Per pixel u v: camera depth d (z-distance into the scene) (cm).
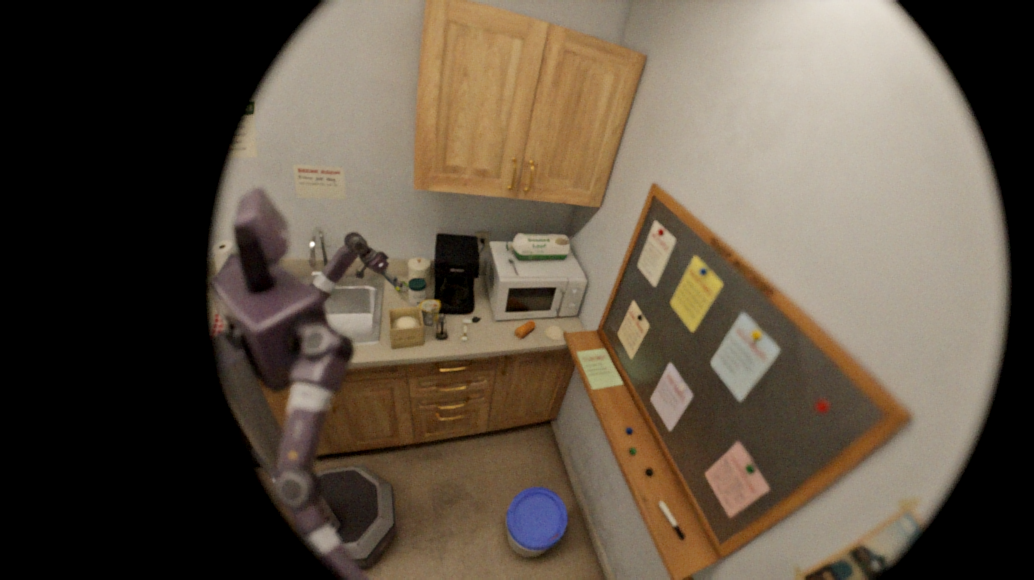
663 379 129.4
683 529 107.7
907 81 59.6
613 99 143.9
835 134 74.5
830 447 74.6
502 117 130.9
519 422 218.5
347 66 120.7
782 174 87.4
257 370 76.7
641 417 140.5
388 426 173.5
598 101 141.4
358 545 129.9
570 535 185.7
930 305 58.9
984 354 49.8
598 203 172.1
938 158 56.4
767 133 90.8
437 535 165.1
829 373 75.7
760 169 93.3
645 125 140.6
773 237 90.3
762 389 91.8
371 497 148.3
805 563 78.4
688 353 117.6
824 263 78.2
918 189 60.2
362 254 124.0
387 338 149.4
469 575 154.9
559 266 188.2
